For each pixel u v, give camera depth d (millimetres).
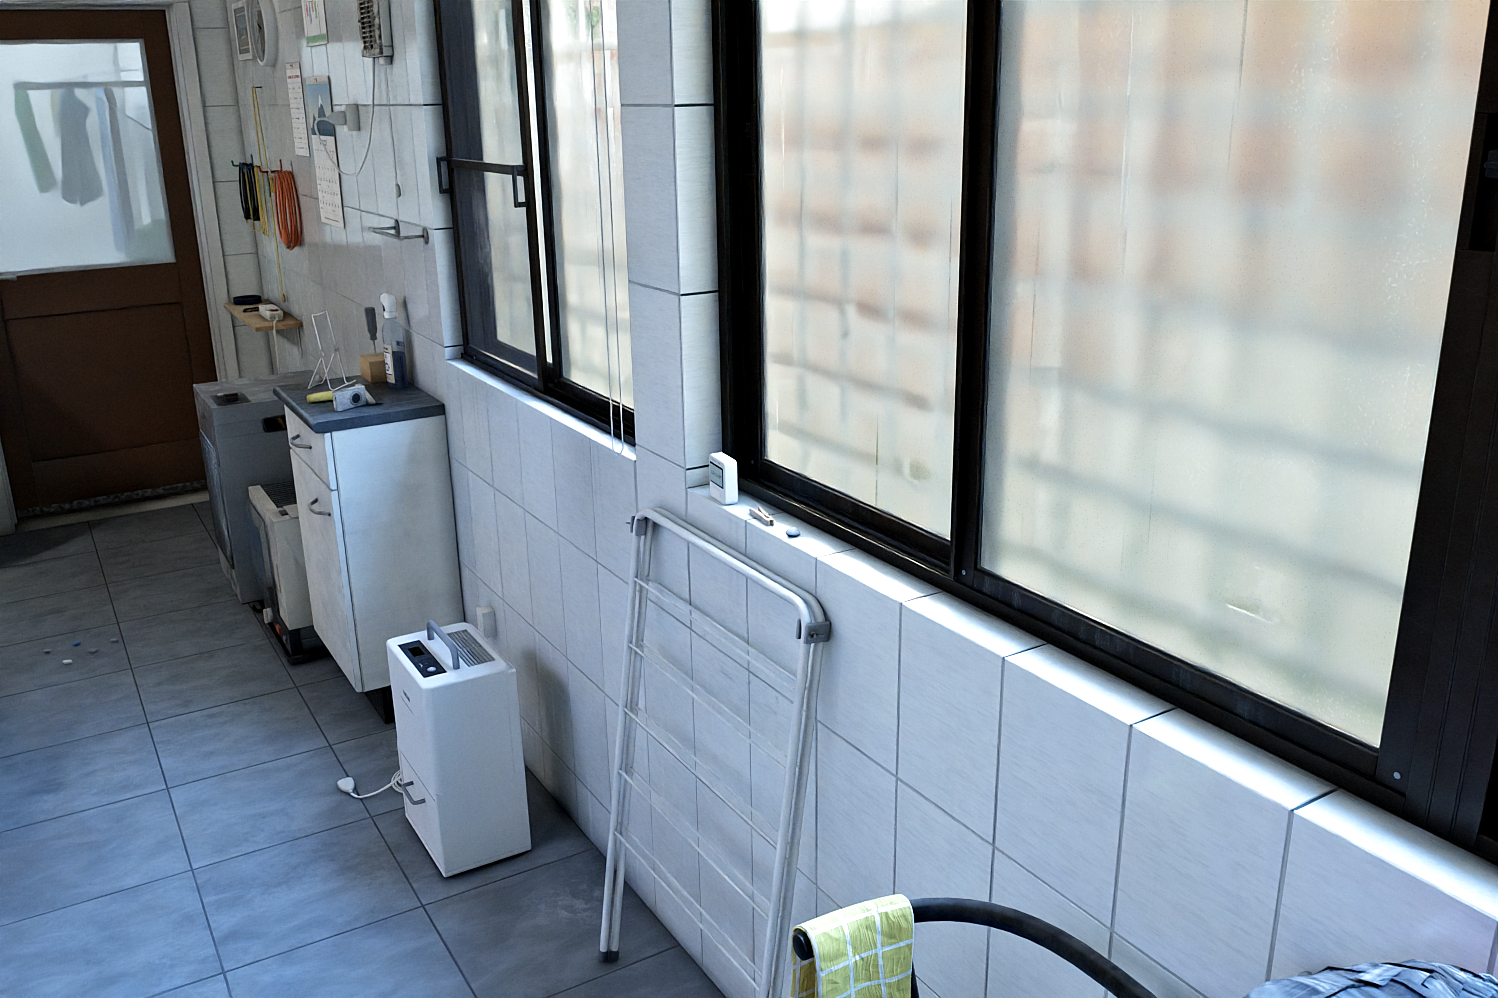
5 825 3016
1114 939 1433
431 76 3052
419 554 3397
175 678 3778
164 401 5415
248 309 5047
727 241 2088
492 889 2754
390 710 3481
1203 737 1323
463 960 2528
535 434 2775
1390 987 896
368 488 3276
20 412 5120
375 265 3691
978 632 1587
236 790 3161
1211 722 1348
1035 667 1490
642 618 2343
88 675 3805
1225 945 1289
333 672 3804
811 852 2019
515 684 2750
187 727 3483
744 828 2215
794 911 2106
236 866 2847
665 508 2265
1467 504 1061
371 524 3305
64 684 3748
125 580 4558
